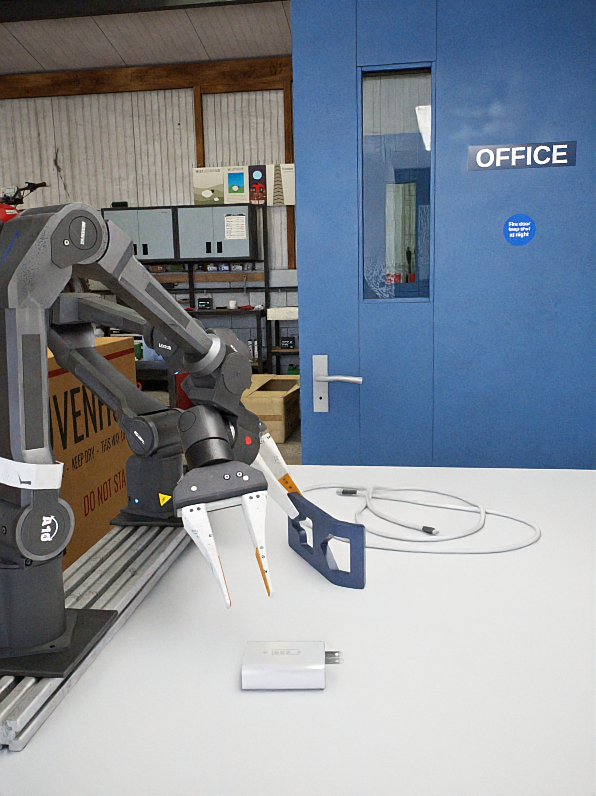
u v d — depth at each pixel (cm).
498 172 185.5
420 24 182.9
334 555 103.3
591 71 178.1
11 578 70.2
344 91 188.7
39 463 69.7
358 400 201.7
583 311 187.6
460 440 198.7
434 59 183.7
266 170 842.1
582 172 182.2
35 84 869.3
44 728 65.3
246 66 828.2
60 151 884.8
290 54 819.6
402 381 198.7
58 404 275.9
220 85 835.7
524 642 78.2
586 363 189.7
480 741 62.1
